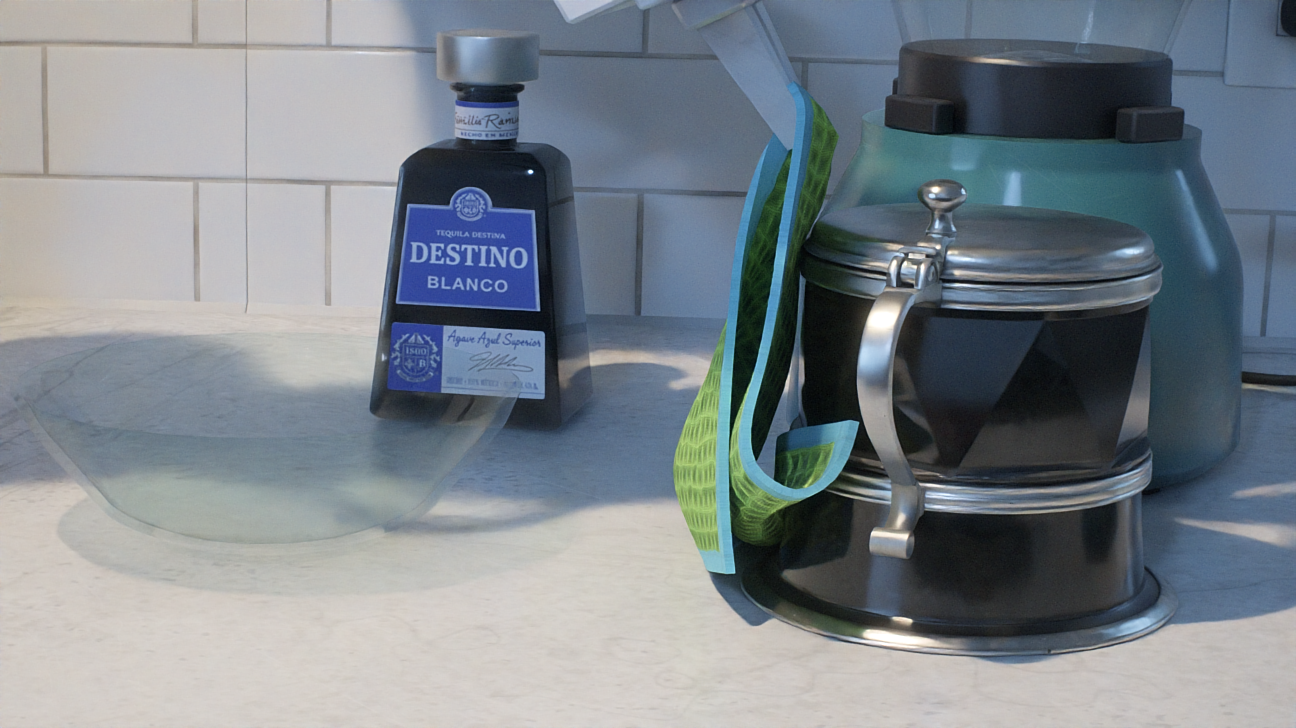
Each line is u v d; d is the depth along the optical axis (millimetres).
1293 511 936
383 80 1235
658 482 960
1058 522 773
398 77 1234
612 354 1187
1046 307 752
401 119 1239
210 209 1257
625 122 1233
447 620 790
